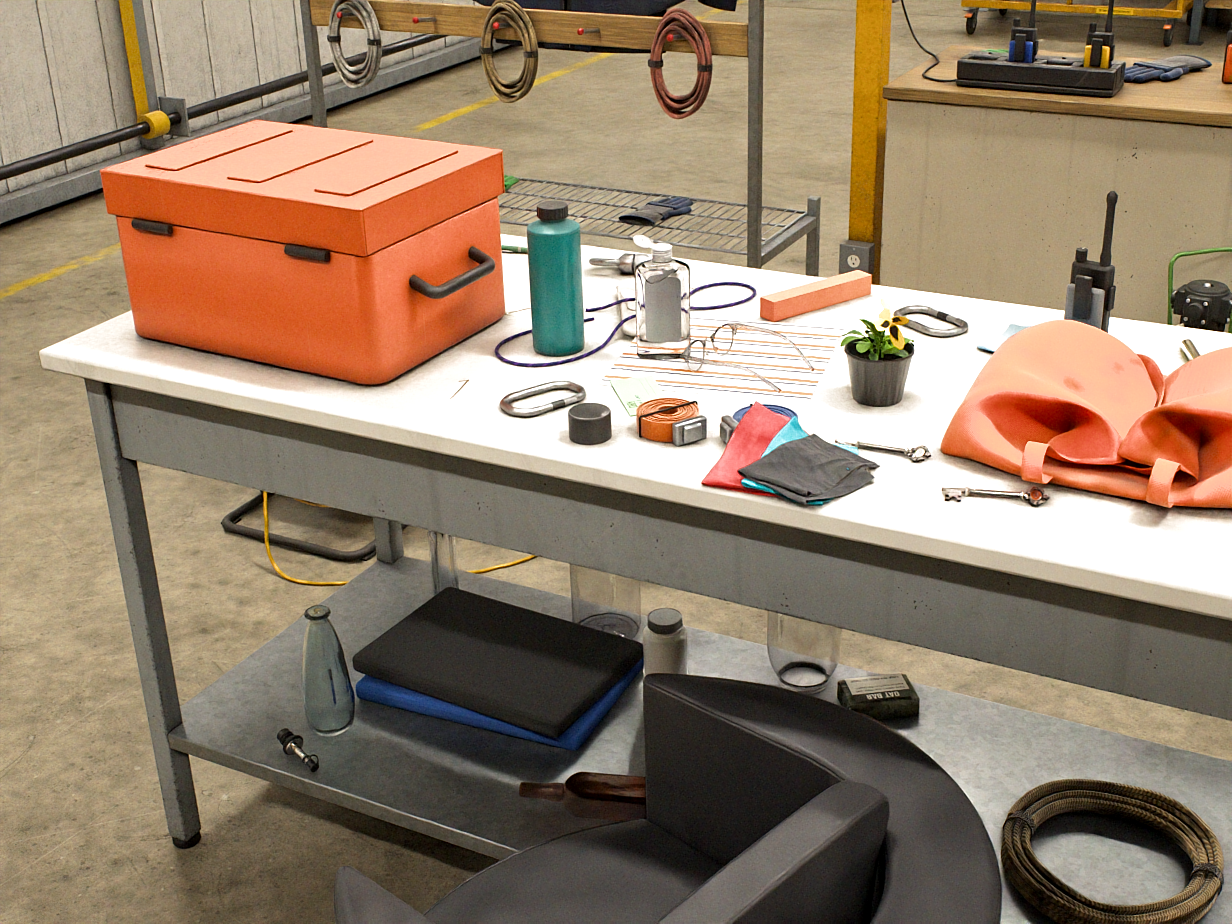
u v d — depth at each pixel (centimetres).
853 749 183.2
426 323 222.0
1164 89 363.5
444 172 219.3
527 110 768.1
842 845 161.9
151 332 234.3
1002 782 244.7
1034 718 259.7
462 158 226.0
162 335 233.3
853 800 166.2
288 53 749.5
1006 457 185.3
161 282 229.0
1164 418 181.2
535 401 211.1
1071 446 187.1
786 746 185.9
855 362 204.0
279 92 748.9
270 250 215.5
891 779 177.7
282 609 346.2
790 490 181.3
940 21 944.4
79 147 623.9
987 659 183.4
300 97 758.6
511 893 196.3
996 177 372.2
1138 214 360.0
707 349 226.0
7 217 611.8
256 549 371.5
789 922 156.2
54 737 305.1
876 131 404.4
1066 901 215.1
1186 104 349.9
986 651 183.0
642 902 194.2
